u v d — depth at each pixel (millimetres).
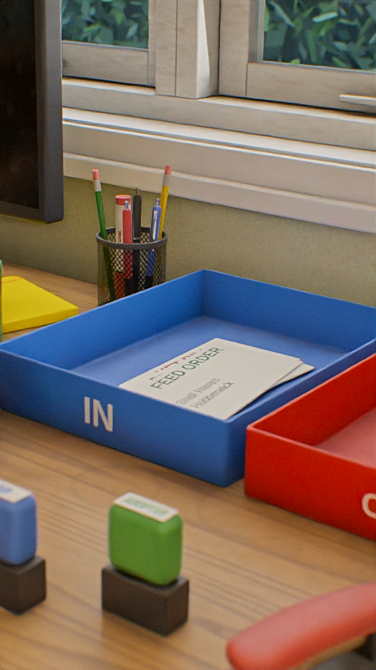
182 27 1373
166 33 1389
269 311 1277
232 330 1289
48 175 1270
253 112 1345
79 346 1165
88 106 1493
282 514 897
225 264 1352
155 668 709
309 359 1208
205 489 934
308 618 660
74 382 1007
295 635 644
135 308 1227
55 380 1021
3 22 1244
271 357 1191
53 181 1278
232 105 1360
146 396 961
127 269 1288
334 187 1224
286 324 1268
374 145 1262
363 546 854
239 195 1292
